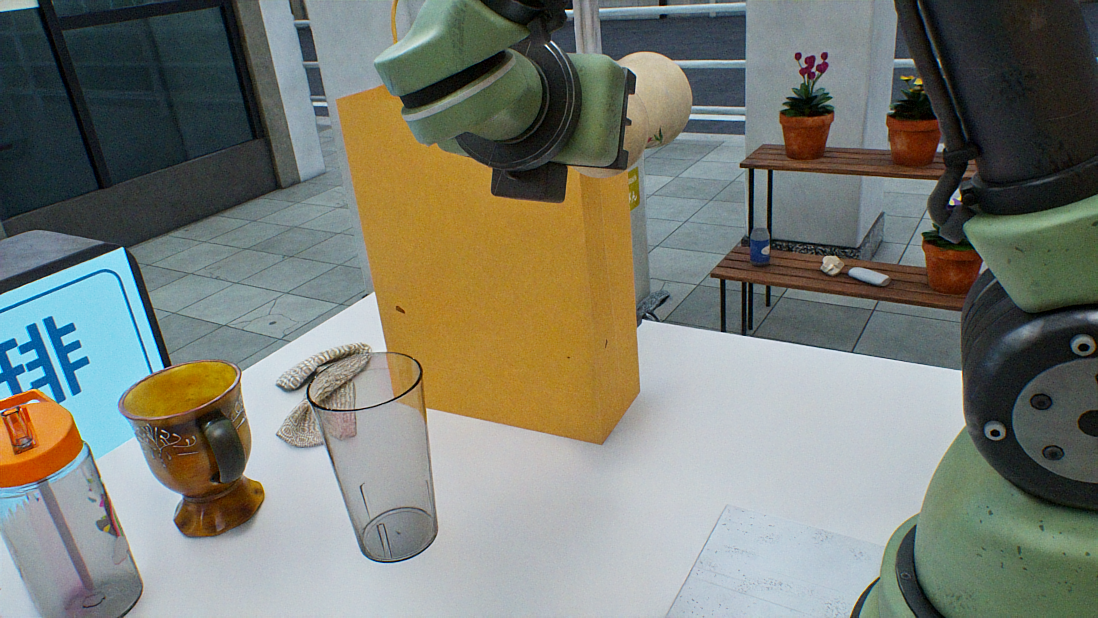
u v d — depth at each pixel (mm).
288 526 704
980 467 314
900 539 373
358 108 732
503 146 407
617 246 752
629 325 796
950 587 318
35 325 1060
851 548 602
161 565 675
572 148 408
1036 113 250
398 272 794
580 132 406
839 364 858
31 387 1067
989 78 253
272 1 4429
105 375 1150
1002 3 242
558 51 395
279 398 906
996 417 277
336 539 682
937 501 329
